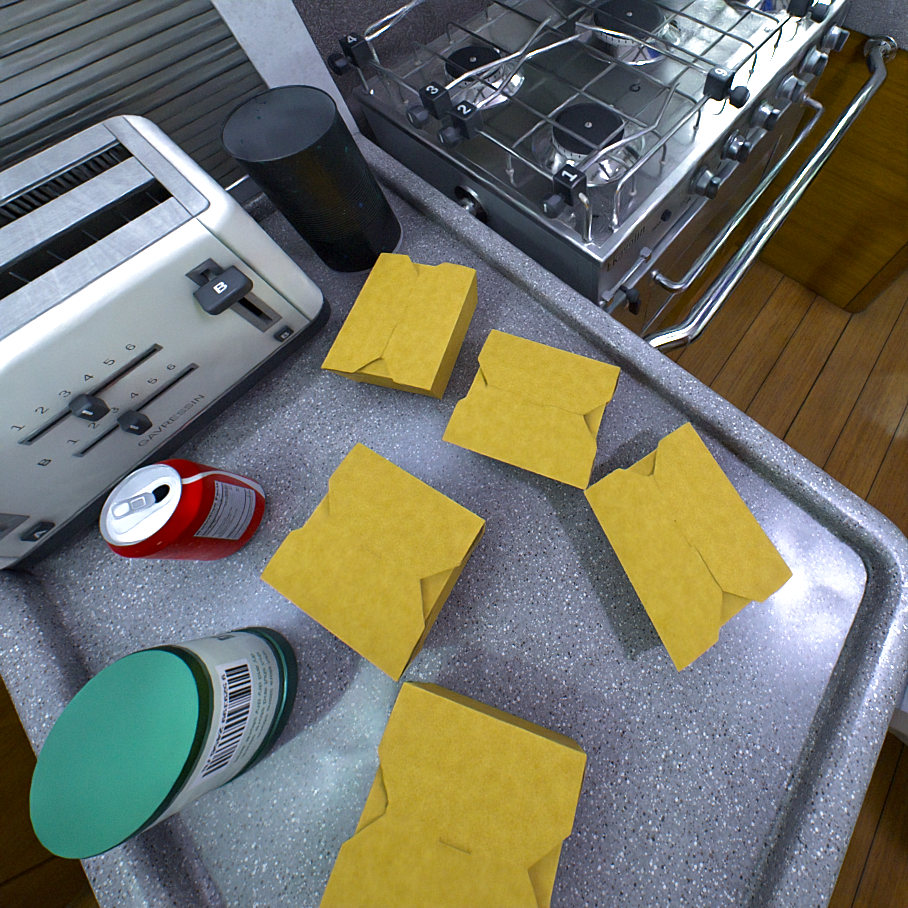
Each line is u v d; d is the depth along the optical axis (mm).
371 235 556
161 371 405
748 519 392
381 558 374
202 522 374
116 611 409
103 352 360
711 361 1480
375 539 381
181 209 376
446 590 390
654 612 359
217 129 547
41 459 366
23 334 322
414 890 284
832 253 1445
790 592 417
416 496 400
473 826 298
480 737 321
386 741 319
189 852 335
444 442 484
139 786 272
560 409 437
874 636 380
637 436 488
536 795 305
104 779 273
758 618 407
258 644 367
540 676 387
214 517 385
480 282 585
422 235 624
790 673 388
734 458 476
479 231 591
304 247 613
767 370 1464
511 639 399
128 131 424
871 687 361
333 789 352
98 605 412
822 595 416
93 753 279
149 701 291
